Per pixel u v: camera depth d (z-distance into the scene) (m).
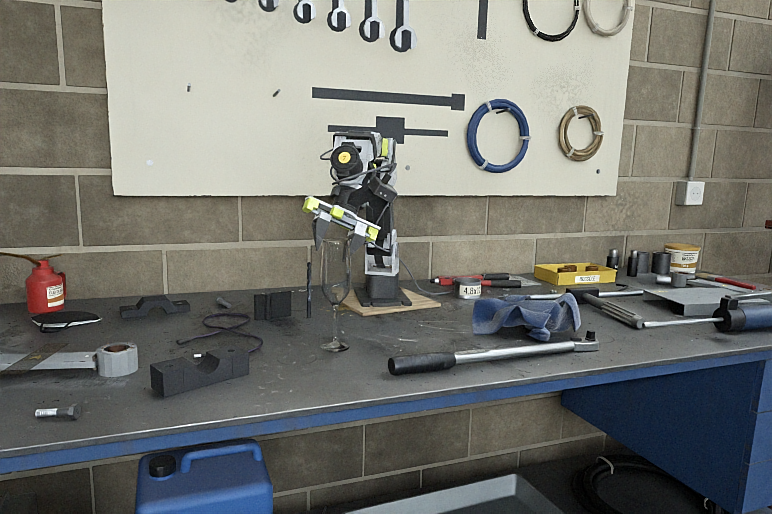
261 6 1.492
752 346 1.217
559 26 1.822
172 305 1.346
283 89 1.550
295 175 1.604
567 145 1.889
